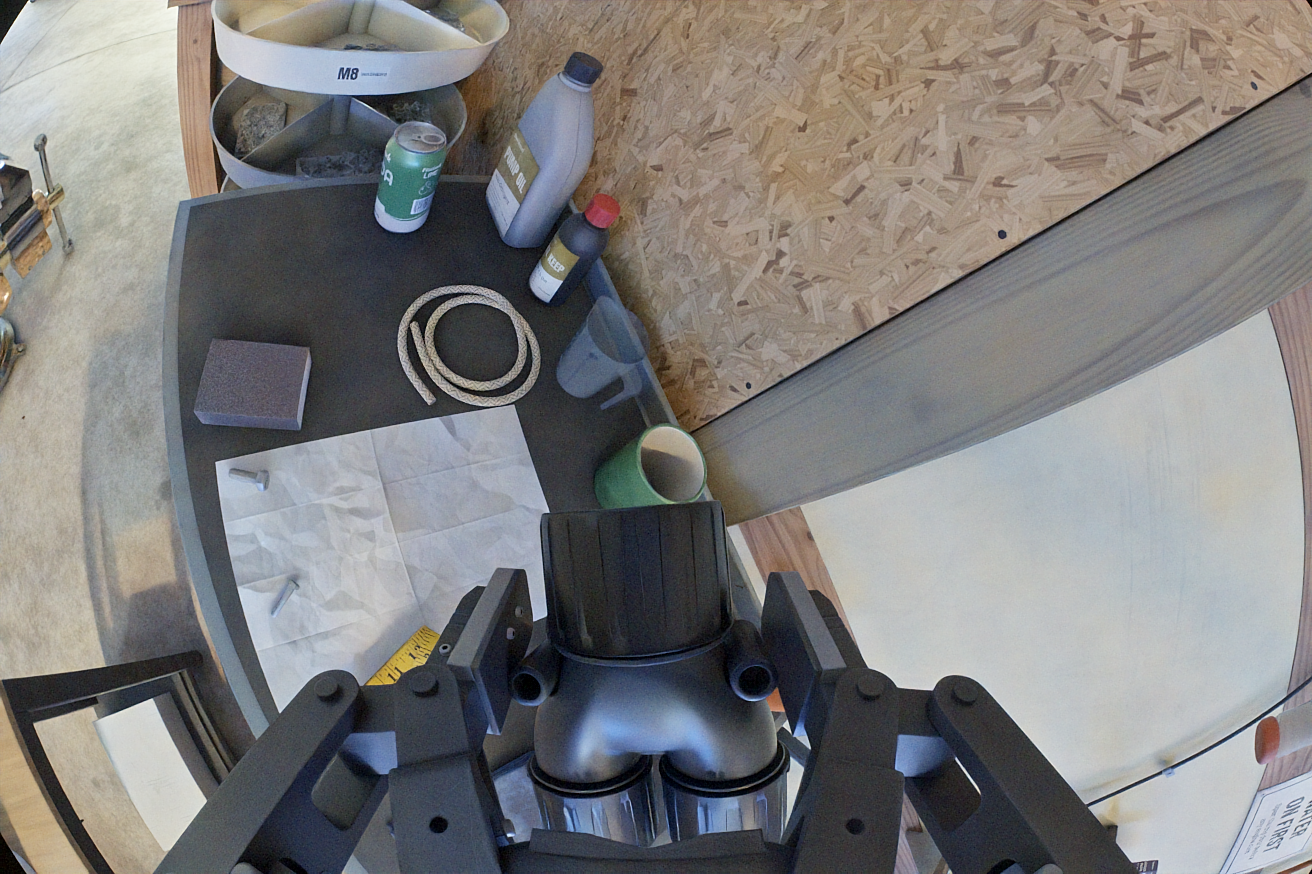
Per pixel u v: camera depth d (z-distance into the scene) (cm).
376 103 62.1
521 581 10.1
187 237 24.7
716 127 41.6
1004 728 5.1
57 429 40.2
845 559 62.3
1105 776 32.0
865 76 29.0
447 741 5.2
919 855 53.1
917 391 36.5
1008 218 25.6
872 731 5.6
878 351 38.3
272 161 44.8
